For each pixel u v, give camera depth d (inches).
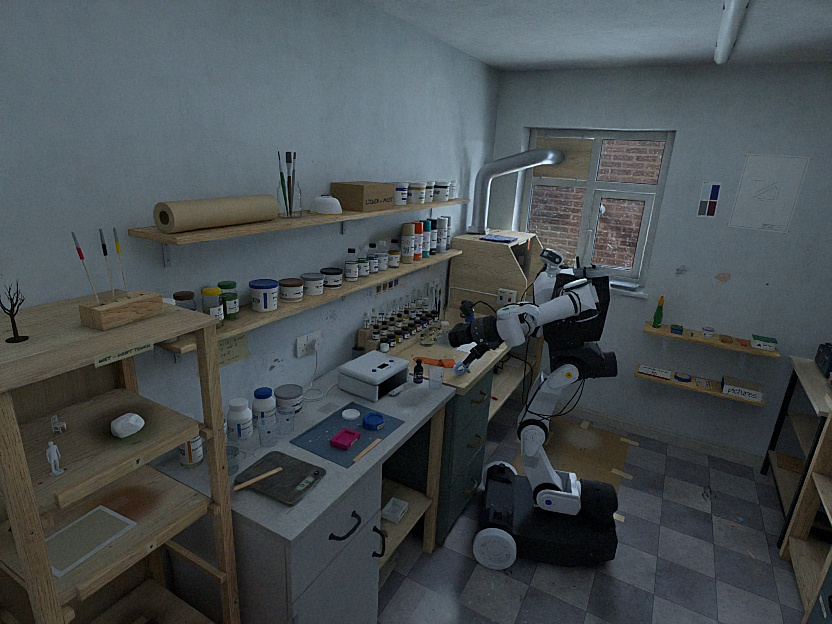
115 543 41.84
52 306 43.03
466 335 62.15
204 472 56.85
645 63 109.59
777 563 92.97
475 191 124.02
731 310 117.10
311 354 80.56
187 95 52.64
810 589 80.42
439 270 118.96
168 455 59.41
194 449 56.72
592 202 133.54
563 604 81.87
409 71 90.24
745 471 121.08
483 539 86.34
